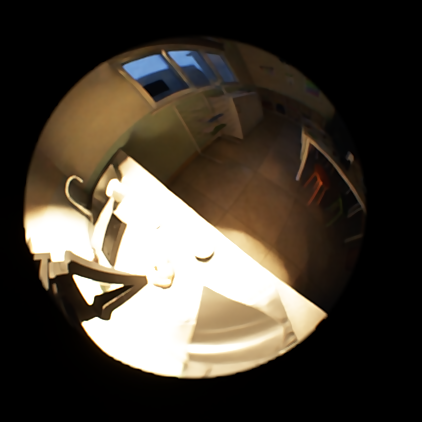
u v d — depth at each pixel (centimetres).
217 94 107.8
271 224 97.0
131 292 5.7
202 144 161.7
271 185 111.0
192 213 28.7
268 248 89.4
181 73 50.1
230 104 98.5
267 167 120.6
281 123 140.5
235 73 64.8
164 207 32.5
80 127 27.8
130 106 61.0
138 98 58.5
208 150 165.3
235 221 112.8
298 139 111.4
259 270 18.1
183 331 13.5
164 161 137.8
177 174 163.6
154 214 32.4
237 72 61.2
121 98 43.4
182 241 26.8
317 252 52.0
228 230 111.9
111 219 37.6
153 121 94.0
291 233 83.3
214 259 22.7
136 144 99.2
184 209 29.9
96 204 70.3
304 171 94.5
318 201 67.7
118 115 59.5
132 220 35.7
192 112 114.6
